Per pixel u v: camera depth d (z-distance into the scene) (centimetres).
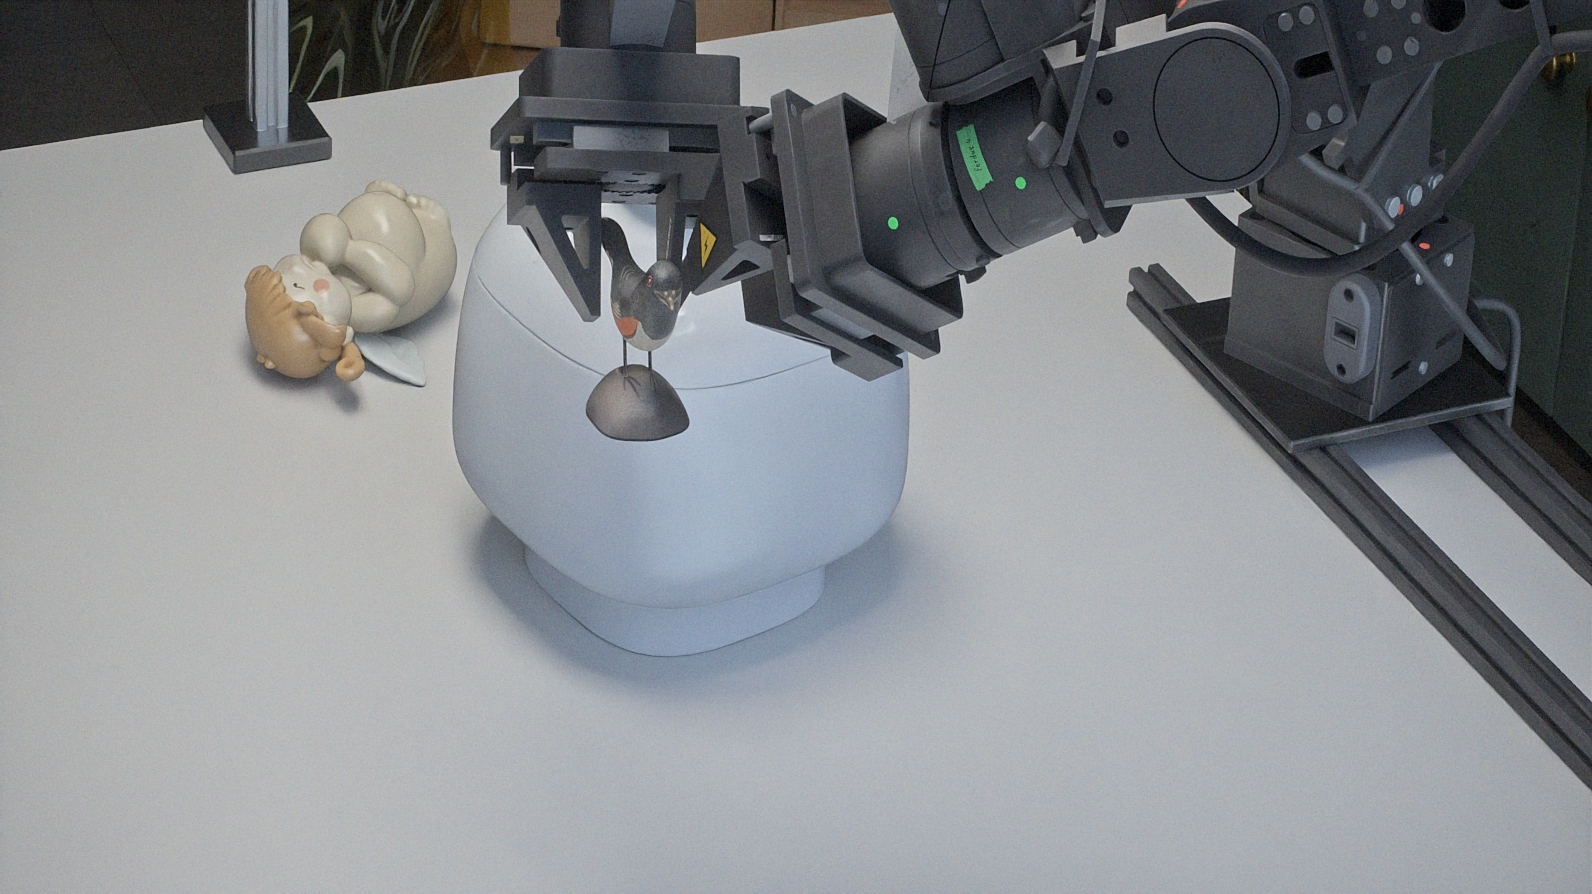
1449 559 214.3
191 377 225.7
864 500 205.1
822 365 201.2
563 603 209.3
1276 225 225.6
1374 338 222.1
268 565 211.1
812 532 203.2
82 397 223.3
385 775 197.0
